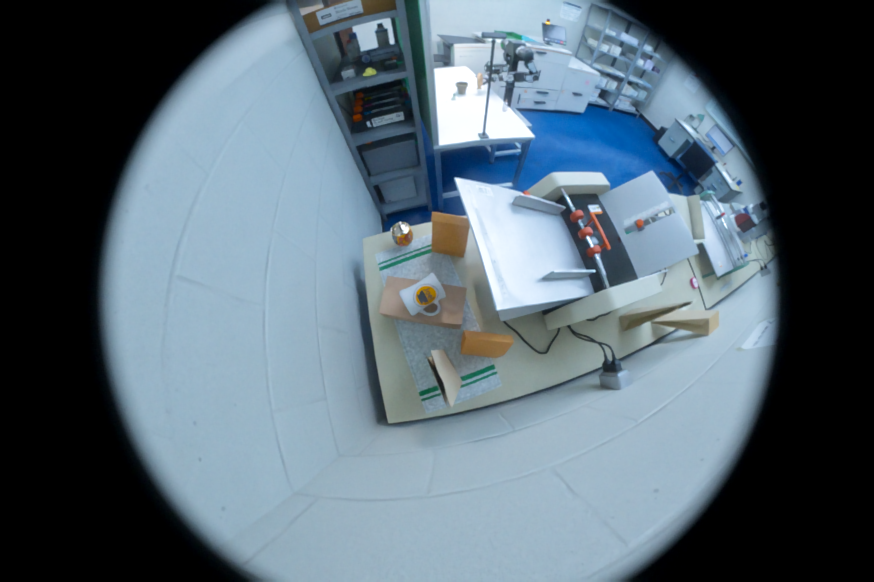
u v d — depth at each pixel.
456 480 0.296
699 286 0.733
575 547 0.099
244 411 0.241
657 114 2.120
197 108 0.150
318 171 0.678
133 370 0.086
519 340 0.741
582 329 0.734
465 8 1.302
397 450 0.475
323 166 0.725
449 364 0.657
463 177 2.016
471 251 0.842
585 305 0.523
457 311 0.707
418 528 0.184
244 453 0.206
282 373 0.365
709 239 0.682
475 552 0.132
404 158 1.367
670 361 0.438
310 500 0.242
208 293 0.224
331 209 0.778
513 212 0.521
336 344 0.638
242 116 0.267
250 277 0.327
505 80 1.196
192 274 0.196
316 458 0.368
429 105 0.902
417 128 1.075
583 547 0.095
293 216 0.503
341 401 0.568
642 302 0.742
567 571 0.076
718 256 0.650
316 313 0.560
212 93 0.168
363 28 1.403
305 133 0.571
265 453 0.246
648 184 0.483
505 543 0.136
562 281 0.503
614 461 0.202
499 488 0.246
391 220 1.912
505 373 0.713
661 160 2.139
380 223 1.764
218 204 0.247
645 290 0.460
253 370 0.290
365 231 1.249
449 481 0.297
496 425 0.526
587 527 0.117
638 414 0.287
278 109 0.396
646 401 0.316
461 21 1.494
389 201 1.815
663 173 2.048
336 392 0.557
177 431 0.118
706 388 0.212
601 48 1.418
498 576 0.094
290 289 0.458
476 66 1.691
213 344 0.219
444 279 0.812
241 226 0.308
